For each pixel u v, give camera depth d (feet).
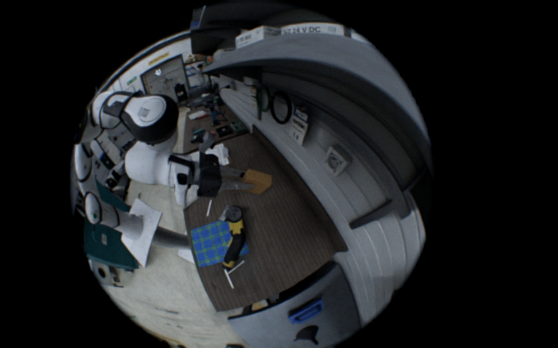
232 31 0.770
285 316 0.782
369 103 0.370
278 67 0.954
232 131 2.766
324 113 0.775
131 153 0.502
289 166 1.735
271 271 1.130
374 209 0.611
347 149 0.766
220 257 1.232
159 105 0.381
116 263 1.095
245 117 2.824
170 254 3.468
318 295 0.914
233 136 2.764
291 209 1.576
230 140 2.515
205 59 4.186
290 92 1.068
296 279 1.039
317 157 1.176
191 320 1.723
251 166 2.045
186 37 2.680
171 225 4.202
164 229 2.004
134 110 0.308
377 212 0.552
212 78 4.924
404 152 0.232
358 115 0.519
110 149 5.459
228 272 1.124
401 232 0.270
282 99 1.184
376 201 0.584
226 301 0.893
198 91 5.340
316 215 1.468
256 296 0.944
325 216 1.279
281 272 1.113
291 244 1.306
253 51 0.166
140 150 0.559
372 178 0.594
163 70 8.716
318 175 1.267
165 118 0.435
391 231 0.395
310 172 1.395
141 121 0.345
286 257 1.217
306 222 1.455
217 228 1.447
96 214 0.344
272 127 1.830
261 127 2.217
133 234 1.104
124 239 1.120
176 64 9.198
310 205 1.545
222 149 2.322
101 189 1.586
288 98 1.008
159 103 0.379
